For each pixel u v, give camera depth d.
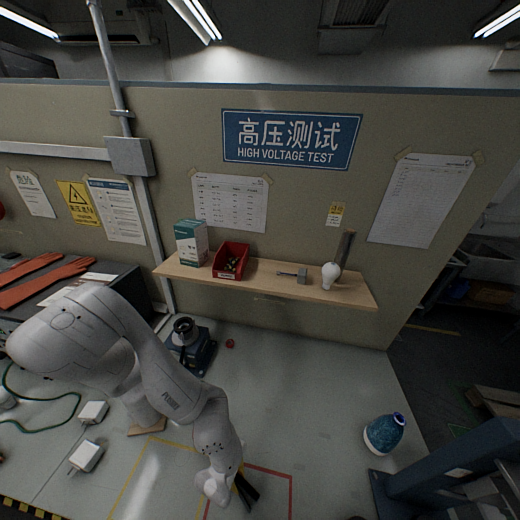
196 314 1.110
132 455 0.610
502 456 0.329
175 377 0.309
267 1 1.694
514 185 2.038
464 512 1.038
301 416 0.725
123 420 0.684
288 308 0.953
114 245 0.948
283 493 0.560
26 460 0.588
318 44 1.772
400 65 1.746
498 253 2.061
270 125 0.578
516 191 2.061
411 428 0.712
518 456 0.320
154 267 0.976
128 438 0.644
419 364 1.765
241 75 1.983
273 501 0.547
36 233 1.005
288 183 0.654
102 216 0.869
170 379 0.302
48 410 0.697
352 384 0.835
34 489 0.541
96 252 0.997
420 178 0.577
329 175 0.619
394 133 0.536
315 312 0.934
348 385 0.831
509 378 1.698
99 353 0.236
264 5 1.709
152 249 0.884
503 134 0.497
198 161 0.670
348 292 0.659
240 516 0.521
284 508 0.537
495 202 2.040
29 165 0.802
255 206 0.716
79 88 0.621
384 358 0.950
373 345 0.978
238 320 1.070
